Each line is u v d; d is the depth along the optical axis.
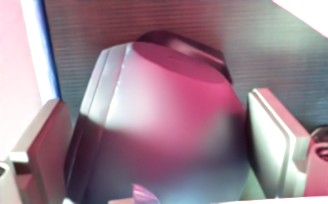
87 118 0.108
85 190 0.107
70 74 0.238
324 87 0.239
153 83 0.111
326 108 0.246
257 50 0.229
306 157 0.090
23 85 0.205
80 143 0.107
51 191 0.097
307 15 0.203
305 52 0.229
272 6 0.217
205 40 0.227
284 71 0.235
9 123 0.185
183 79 0.116
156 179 0.103
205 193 0.109
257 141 0.114
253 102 0.116
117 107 0.107
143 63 0.118
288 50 0.229
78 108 0.248
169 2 0.217
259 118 0.110
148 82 0.111
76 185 0.108
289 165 0.091
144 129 0.104
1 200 0.070
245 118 0.133
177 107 0.108
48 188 0.094
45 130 0.097
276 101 0.108
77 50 0.231
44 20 0.228
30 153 0.087
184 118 0.107
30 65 0.217
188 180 0.105
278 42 0.226
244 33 0.224
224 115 0.117
